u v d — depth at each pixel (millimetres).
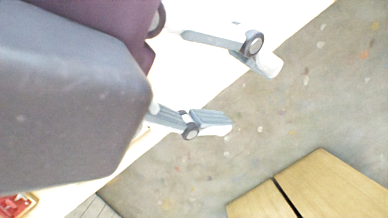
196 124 99
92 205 1498
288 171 1370
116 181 1551
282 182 1328
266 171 1433
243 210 1371
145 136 435
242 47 74
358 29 1129
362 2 1090
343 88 1228
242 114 1322
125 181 1544
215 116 114
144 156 1468
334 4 1102
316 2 339
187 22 54
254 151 1394
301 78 1228
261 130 1345
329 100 1255
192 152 1430
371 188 926
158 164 1480
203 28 57
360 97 1236
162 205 1587
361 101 1243
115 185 1563
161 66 389
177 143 1418
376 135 1299
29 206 502
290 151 1374
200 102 404
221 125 112
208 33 59
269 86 1256
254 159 1412
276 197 1264
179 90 400
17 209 499
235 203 1482
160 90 403
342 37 1146
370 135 1302
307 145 1353
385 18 1104
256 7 347
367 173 1381
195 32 56
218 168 1453
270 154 1392
